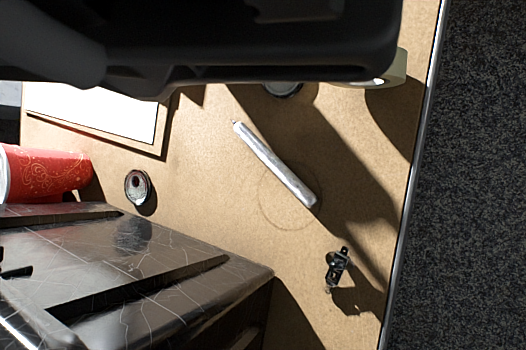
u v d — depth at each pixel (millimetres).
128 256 250
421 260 946
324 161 288
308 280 300
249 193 328
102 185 446
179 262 260
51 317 141
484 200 864
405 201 258
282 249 312
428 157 926
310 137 294
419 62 248
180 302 212
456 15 879
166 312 197
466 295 893
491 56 844
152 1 51
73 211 340
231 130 336
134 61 52
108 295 193
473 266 883
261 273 293
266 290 296
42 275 194
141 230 345
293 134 302
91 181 458
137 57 51
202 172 358
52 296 174
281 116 307
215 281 256
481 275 874
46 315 142
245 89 326
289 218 307
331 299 290
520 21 812
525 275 828
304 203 287
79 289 187
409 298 966
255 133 322
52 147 504
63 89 474
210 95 348
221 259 300
